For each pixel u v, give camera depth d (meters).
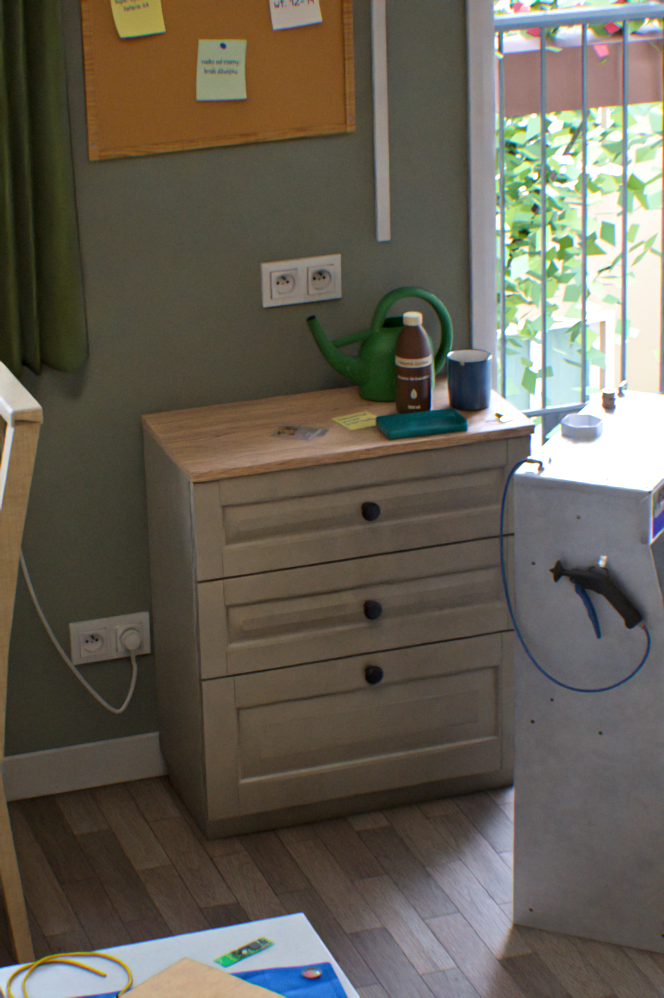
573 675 4.565
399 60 5.018
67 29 4.818
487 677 5.135
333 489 4.901
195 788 5.109
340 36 4.960
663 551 4.661
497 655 5.118
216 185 5.001
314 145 5.029
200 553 4.867
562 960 4.671
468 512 4.998
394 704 5.091
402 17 4.991
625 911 4.681
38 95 4.764
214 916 4.862
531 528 4.504
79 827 5.192
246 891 4.940
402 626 5.037
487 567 5.055
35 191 4.859
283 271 5.081
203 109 4.933
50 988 3.305
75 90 4.862
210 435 4.972
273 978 3.305
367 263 5.141
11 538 4.295
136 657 5.287
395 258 5.154
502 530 4.554
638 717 4.537
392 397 5.095
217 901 4.911
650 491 4.388
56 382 5.044
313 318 5.016
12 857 4.490
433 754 5.153
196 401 5.138
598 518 4.442
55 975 3.333
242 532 4.879
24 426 4.238
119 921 4.858
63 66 4.761
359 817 5.185
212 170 4.989
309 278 5.100
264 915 4.858
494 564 5.051
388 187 5.083
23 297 4.923
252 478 4.846
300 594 4.955
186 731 5.113
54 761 5.298
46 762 5.294
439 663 5.088
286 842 5.105
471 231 5.166
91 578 5.202
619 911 4.686
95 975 3.329
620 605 4.447
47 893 4.961
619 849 4.643
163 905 4.905
